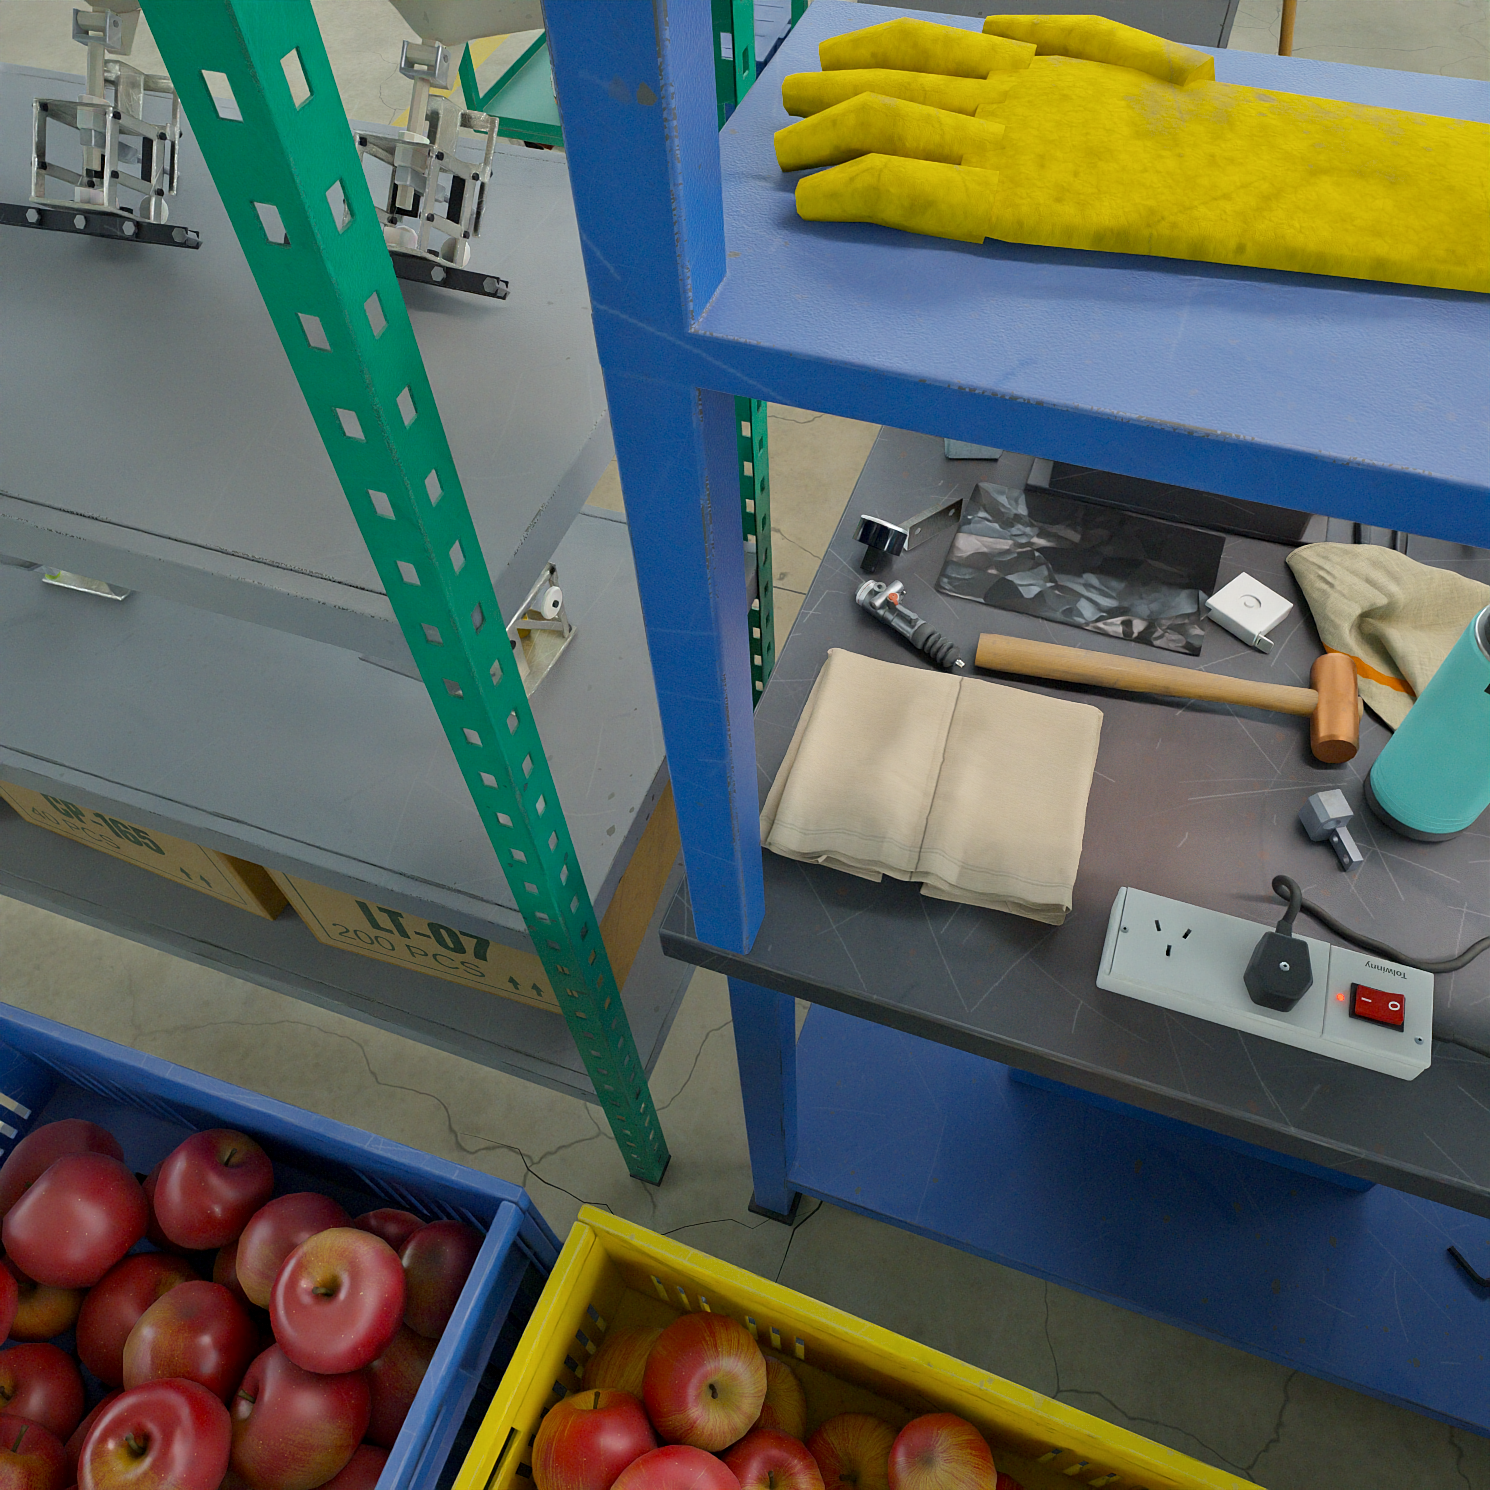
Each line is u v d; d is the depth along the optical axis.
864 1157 1.415
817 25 0.546
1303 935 0.824
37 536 0.753
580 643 1.196
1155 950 0.789
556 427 0.779
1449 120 0.444
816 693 0.946
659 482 0.482
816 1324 0.733
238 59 0.420
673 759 0.650
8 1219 0.826
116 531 0.737
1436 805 0.826
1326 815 0.843
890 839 0.860
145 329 0.855
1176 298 0.419
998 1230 1.362
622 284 0.411
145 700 1.172
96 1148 0.917
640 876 1.369
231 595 0.728
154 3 0.413
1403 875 0.849
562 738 1.129
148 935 1.472
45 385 0.822
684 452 0.464
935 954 0.825
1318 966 0.779
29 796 1.467
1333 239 0.414
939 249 0.441
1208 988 0.772
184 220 0.936
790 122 0.497
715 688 0.583
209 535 0.731
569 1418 0.737
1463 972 0.805
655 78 0.348
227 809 1.094
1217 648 0.974
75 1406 0.837
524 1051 1.369
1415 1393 1.255
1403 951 0.815
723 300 0.427
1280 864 0.857
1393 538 1.031
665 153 0.366
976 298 0.423
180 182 0.969
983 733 0.919
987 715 0.925
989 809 0.881
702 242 0.404
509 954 1.282
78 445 0.784
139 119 0.884
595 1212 0.762
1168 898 0.811
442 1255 0.813
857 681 0.951
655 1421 0.744
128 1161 0.975
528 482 0.749
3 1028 0.886
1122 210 0.424
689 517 0.492
